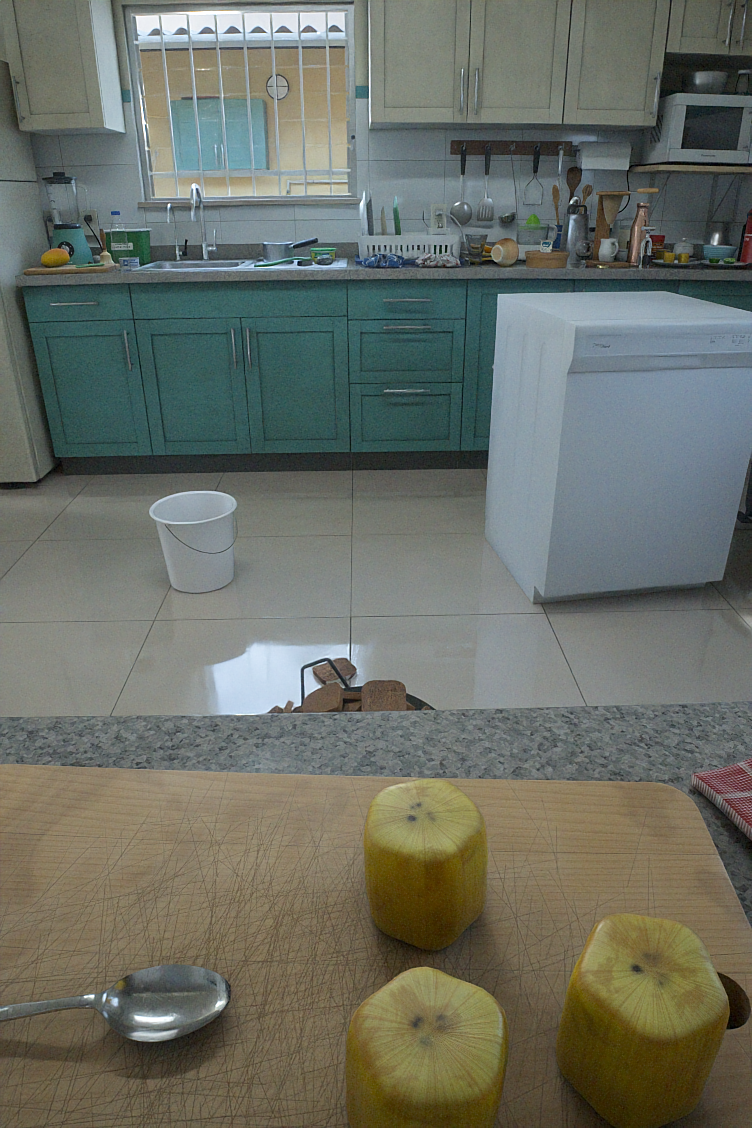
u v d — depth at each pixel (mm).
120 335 3089
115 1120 216
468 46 2858
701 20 2835
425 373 3193
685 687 1931
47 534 2829
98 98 2900
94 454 3315
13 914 281
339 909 285
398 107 2958
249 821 326
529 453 2244
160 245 3438
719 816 349
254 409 3244
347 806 334
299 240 3466
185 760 387
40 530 2862
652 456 2077
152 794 340
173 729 410
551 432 2062
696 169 3026
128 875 299
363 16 3066
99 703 1883
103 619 2257
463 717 419
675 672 1992
